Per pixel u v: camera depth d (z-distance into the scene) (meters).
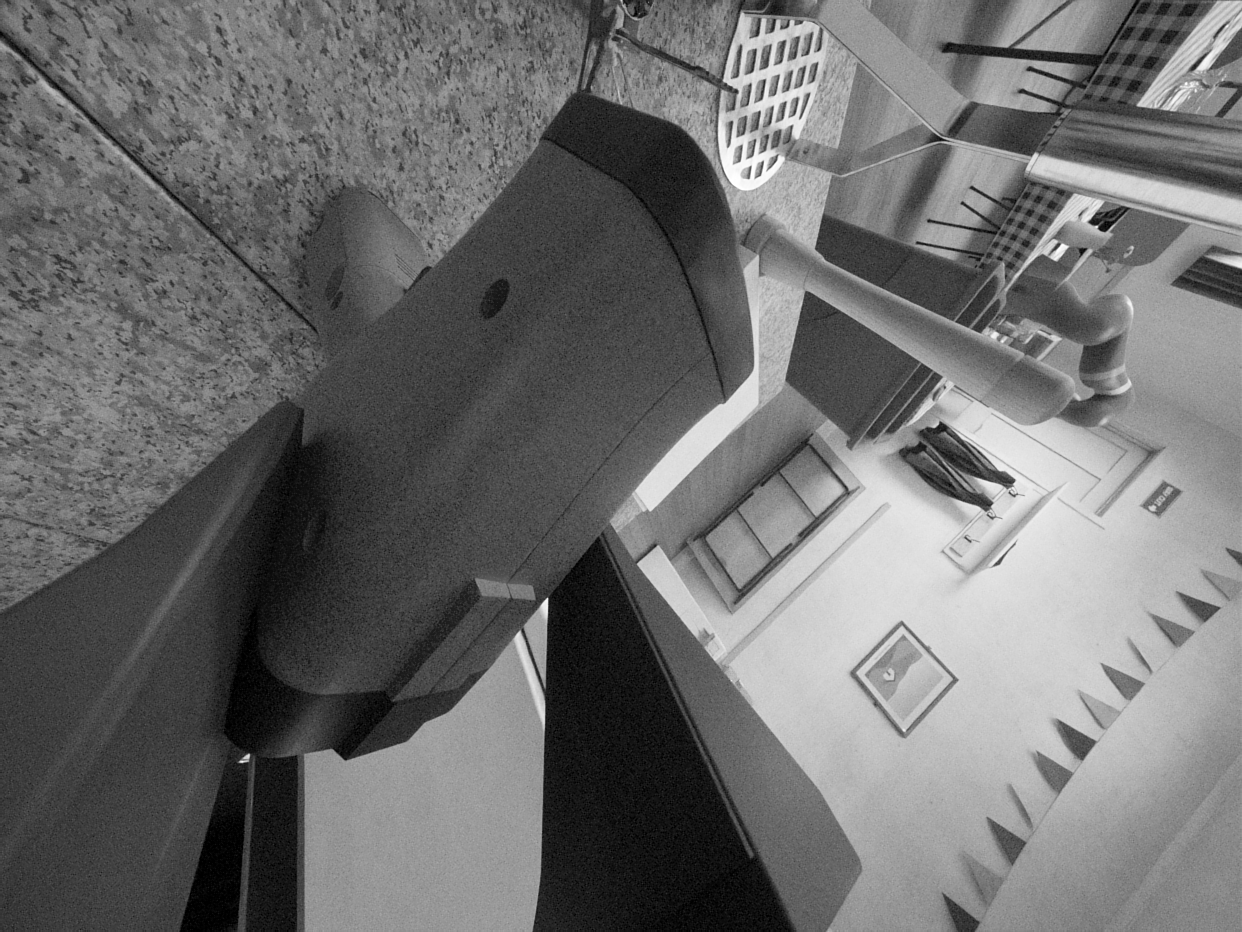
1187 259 2.652
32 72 0.085
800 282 0.235
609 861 0.059
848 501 3.355
